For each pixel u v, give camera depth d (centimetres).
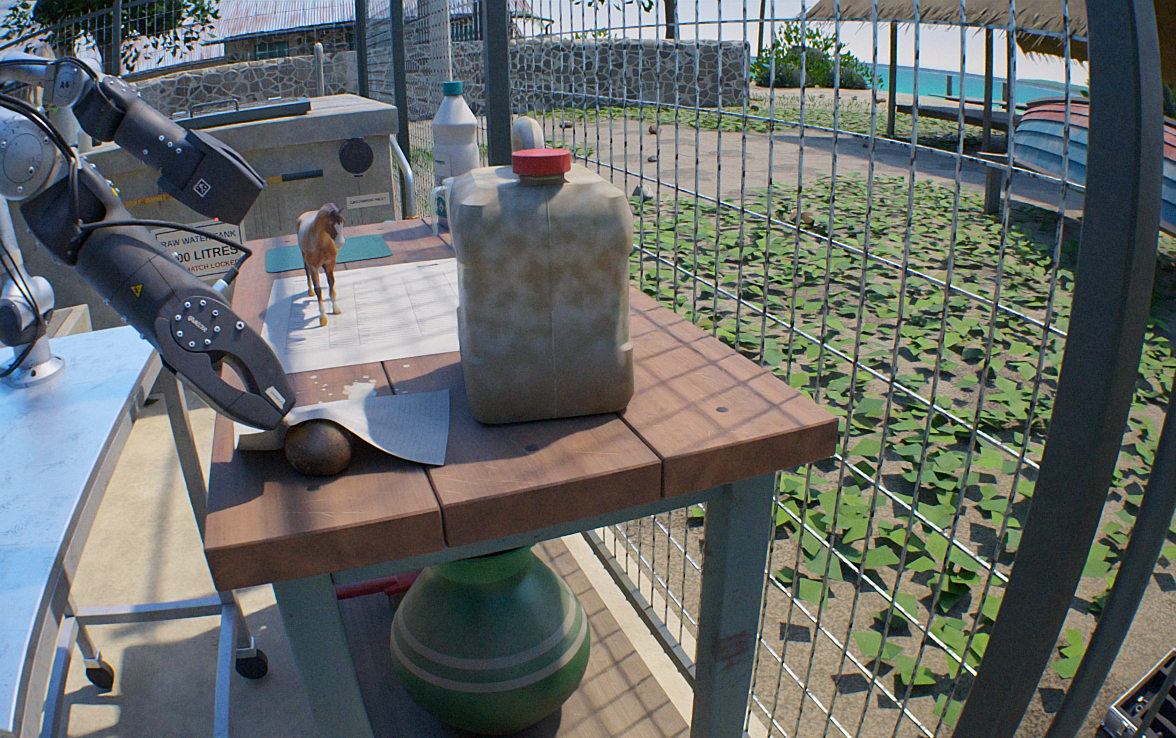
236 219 94.8
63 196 50.4
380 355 87.6
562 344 69.0
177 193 89.9
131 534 189.1
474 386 69.2
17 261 89.7
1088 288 47.2
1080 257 47.4
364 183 283.0
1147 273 44.7
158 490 211.4
